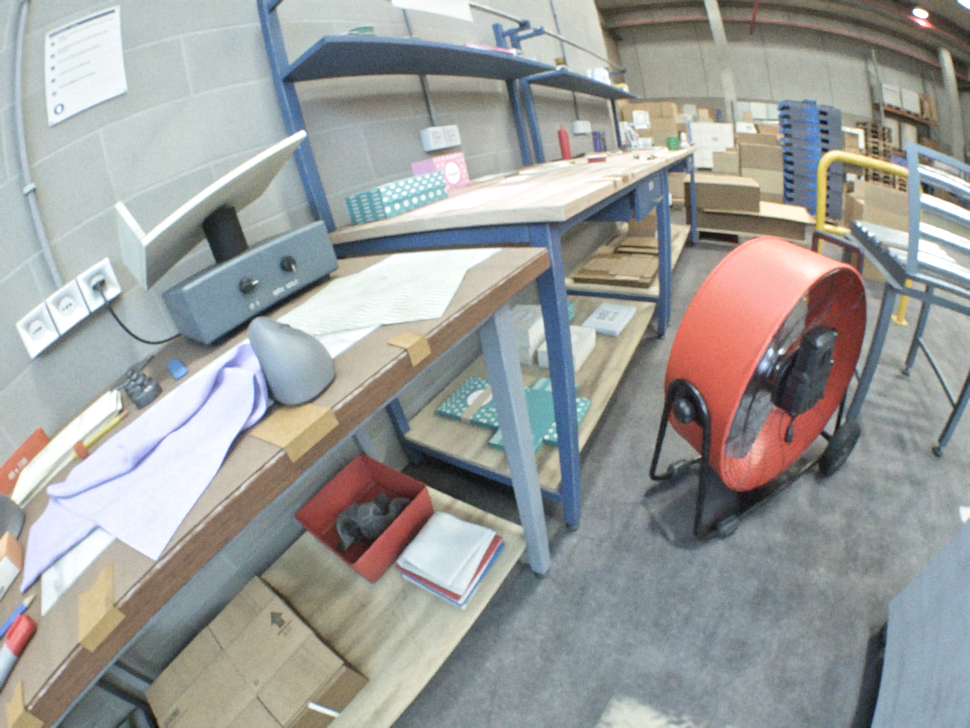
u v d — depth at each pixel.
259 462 0.238
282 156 0.544
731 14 6.174
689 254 2.766
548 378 1.420
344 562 0.892
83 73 0.290
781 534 0.822
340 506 1.051
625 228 3.055
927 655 0.188
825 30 4.318
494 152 1.534
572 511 1.003
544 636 0.813
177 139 0.574
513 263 0.476
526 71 1.283
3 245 0.288
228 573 0.879
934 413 0.824
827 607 0.587
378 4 0.843
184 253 0.569
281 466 0.247
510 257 0.502
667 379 0.855
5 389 0.349
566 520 1.046
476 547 0.808
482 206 0.652
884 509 0.696
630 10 7.967
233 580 0.892
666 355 1.680
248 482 0.227
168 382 0.439
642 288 1.923
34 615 0.114
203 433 0.277
